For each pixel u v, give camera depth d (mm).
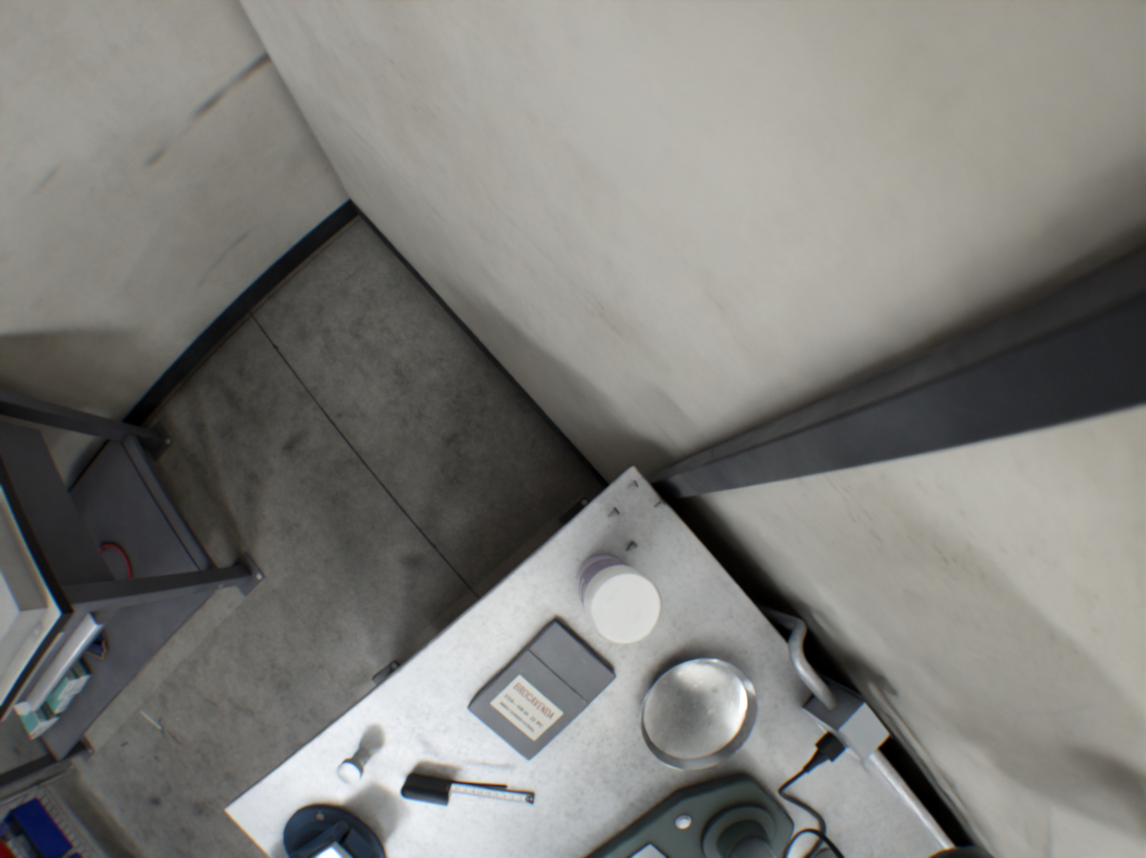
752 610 754
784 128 221
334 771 726
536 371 1225
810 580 667
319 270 1724
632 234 426
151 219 1096
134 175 953
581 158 395
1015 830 526
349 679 1608
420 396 1688
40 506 927
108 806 1532
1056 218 133
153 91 819
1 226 730
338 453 1671
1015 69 107
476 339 1609
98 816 1524
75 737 1371
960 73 127
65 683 1276
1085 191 114
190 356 1636
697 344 479
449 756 732
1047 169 123
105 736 1564
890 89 158
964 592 352
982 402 179
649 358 603
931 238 195
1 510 750
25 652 729
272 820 715
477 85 424
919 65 139
